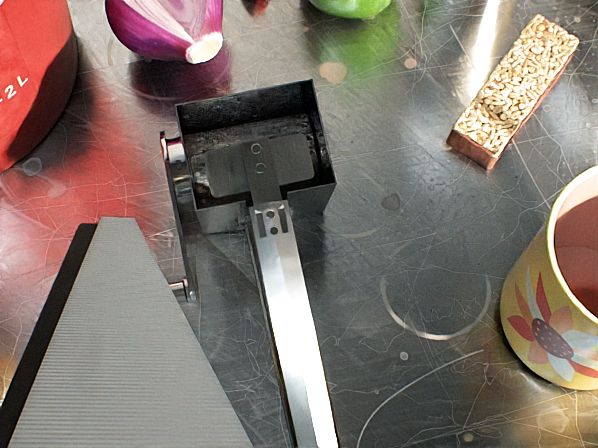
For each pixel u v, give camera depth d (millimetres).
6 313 422
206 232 433
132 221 68
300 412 372
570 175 458
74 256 62
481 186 455
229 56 492
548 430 397
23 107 422
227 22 503
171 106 476
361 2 469
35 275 431
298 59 491
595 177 350
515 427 398
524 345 390
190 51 444
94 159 461
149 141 466
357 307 424
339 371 410
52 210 448
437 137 468
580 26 502
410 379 408
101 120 472
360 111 475
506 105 460
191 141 415
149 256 61
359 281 430
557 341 357
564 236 412
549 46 479
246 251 438
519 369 410
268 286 372
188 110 392
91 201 450
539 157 463
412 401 403
